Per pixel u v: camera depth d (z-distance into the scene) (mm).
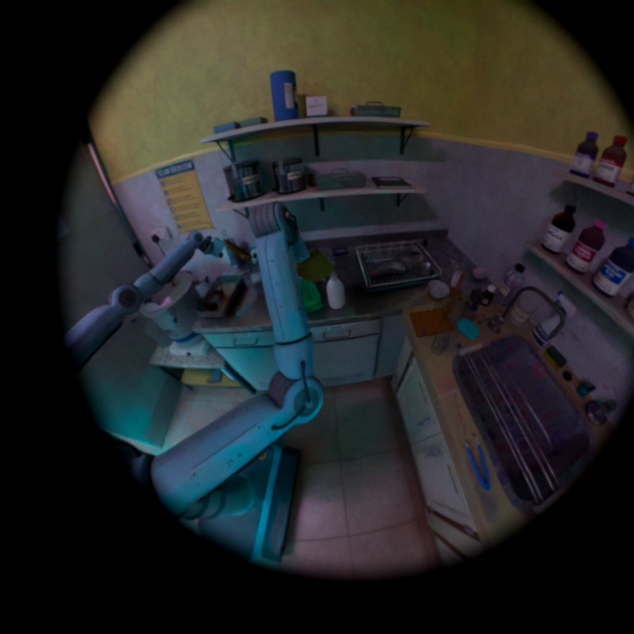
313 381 332
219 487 172
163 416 823
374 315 779
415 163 1002
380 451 901
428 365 557
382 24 579
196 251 1055
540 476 275
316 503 660
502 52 527
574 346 448
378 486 739
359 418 1074
